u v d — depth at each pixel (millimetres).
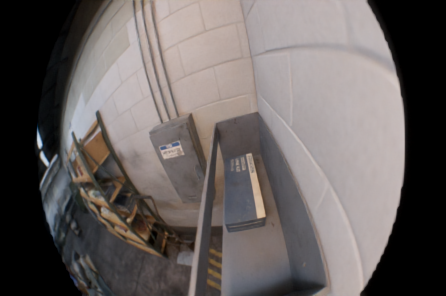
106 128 907
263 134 706
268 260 376
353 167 93
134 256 1445
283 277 292
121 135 940
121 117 852
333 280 68
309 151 243
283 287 257
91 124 883
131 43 576
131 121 871
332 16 61
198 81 736
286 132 377
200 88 757
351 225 79
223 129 840
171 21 545
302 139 269
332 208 142
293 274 265
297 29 164
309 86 194
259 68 550
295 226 307
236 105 802
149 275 1191
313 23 110
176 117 845
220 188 1172
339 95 111
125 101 786
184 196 1069
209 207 395
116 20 439
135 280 1039
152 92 741
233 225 499
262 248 428
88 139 996
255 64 609
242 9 501
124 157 1070
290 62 250
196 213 1419
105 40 495
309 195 246
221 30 586
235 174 714
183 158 862
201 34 601
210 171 490
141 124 883
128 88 737
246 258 415
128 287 863
